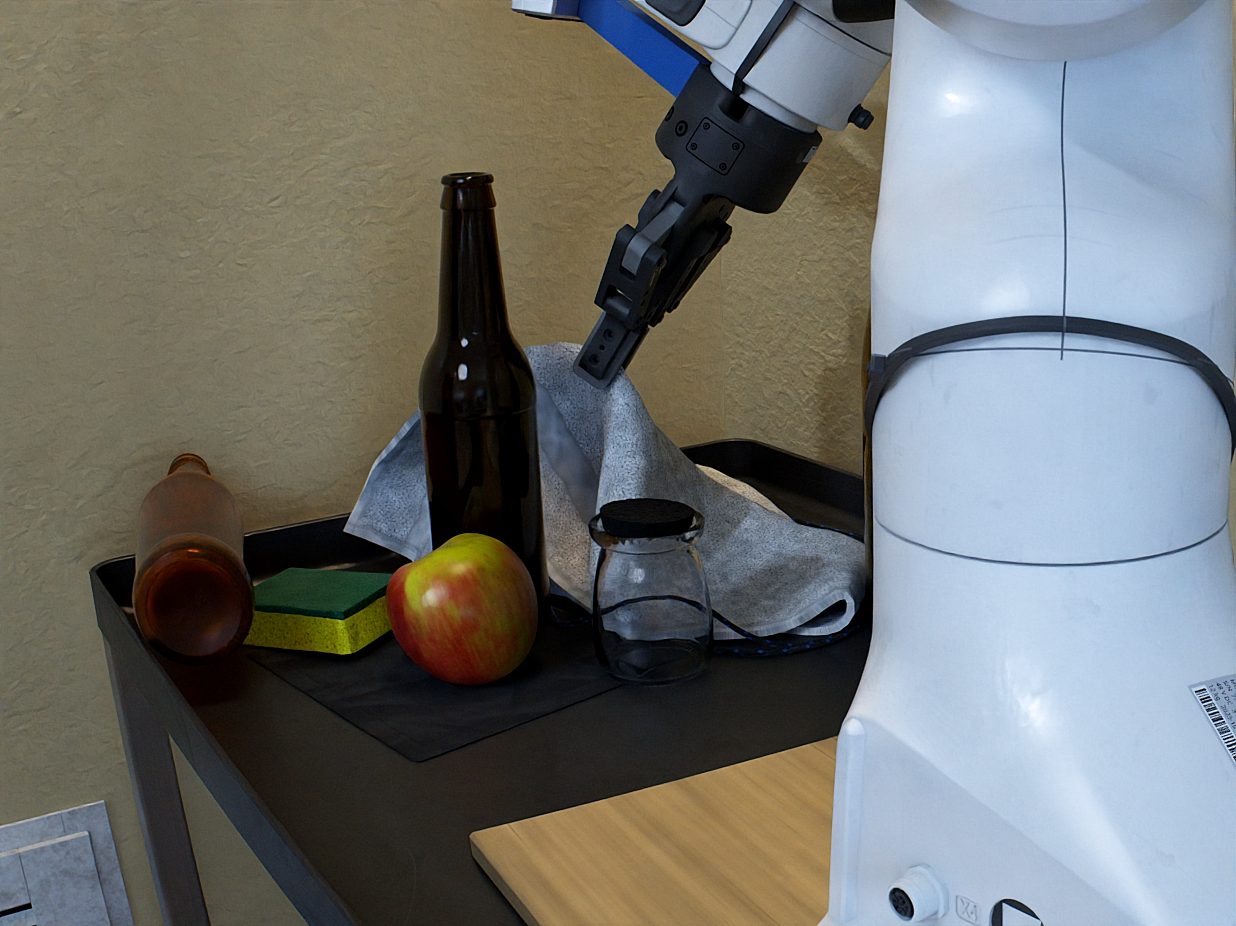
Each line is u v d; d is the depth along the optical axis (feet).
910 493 1.465
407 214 3.043
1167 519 1.450
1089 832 1.341
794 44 2.405
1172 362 1.421
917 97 1.566
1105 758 1.374
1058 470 1.403
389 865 1.709
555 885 1.643
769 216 3.481
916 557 1.470
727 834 1.793
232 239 2.766
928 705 1.466
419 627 2.152
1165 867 1.312
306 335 2.913
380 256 3.012
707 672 2.364
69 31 2.452
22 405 2.481
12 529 2.488
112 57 2.524
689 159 2.465
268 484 2.888
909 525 1.472
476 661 2.185
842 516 3.151
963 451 1.418
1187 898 1.294
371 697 2.170
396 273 3.044
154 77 2.594
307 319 2.910
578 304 3.378
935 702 1.462
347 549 2.734
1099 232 1.417
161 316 2.675
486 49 3.116
